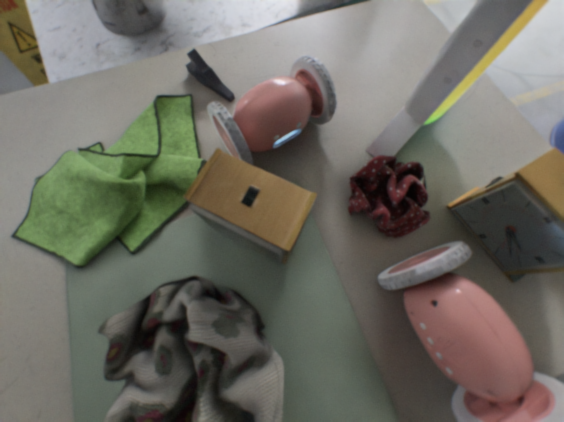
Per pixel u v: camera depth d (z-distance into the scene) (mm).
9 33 1177
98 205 268
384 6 418
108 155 292
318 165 312
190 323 193
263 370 197
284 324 245
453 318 183
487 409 190
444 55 188
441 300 192
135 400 183
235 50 384
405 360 237
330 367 232
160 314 219
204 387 192
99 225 267
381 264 269
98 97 353
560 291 258
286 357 235
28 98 353
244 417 202
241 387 186
